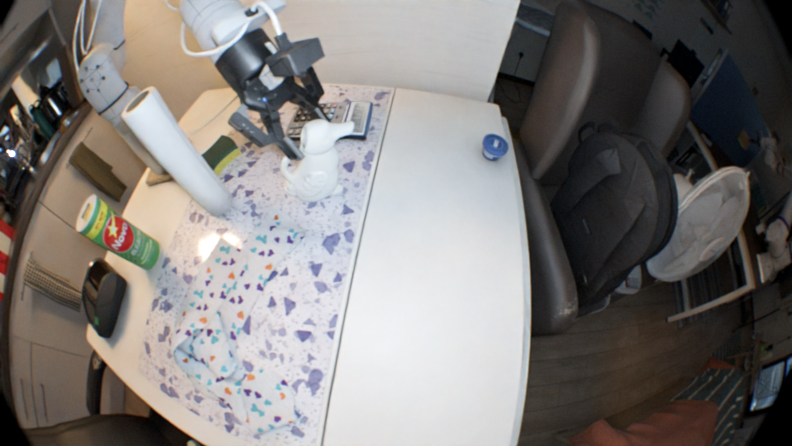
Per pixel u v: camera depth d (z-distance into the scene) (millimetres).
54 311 281
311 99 301
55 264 338
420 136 482
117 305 265
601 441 390
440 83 571
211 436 200
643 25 934
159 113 202
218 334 273
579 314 600
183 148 258
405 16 430
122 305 277
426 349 297
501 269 353
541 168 576
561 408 739
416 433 237
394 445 228
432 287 340
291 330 301
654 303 942
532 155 621
